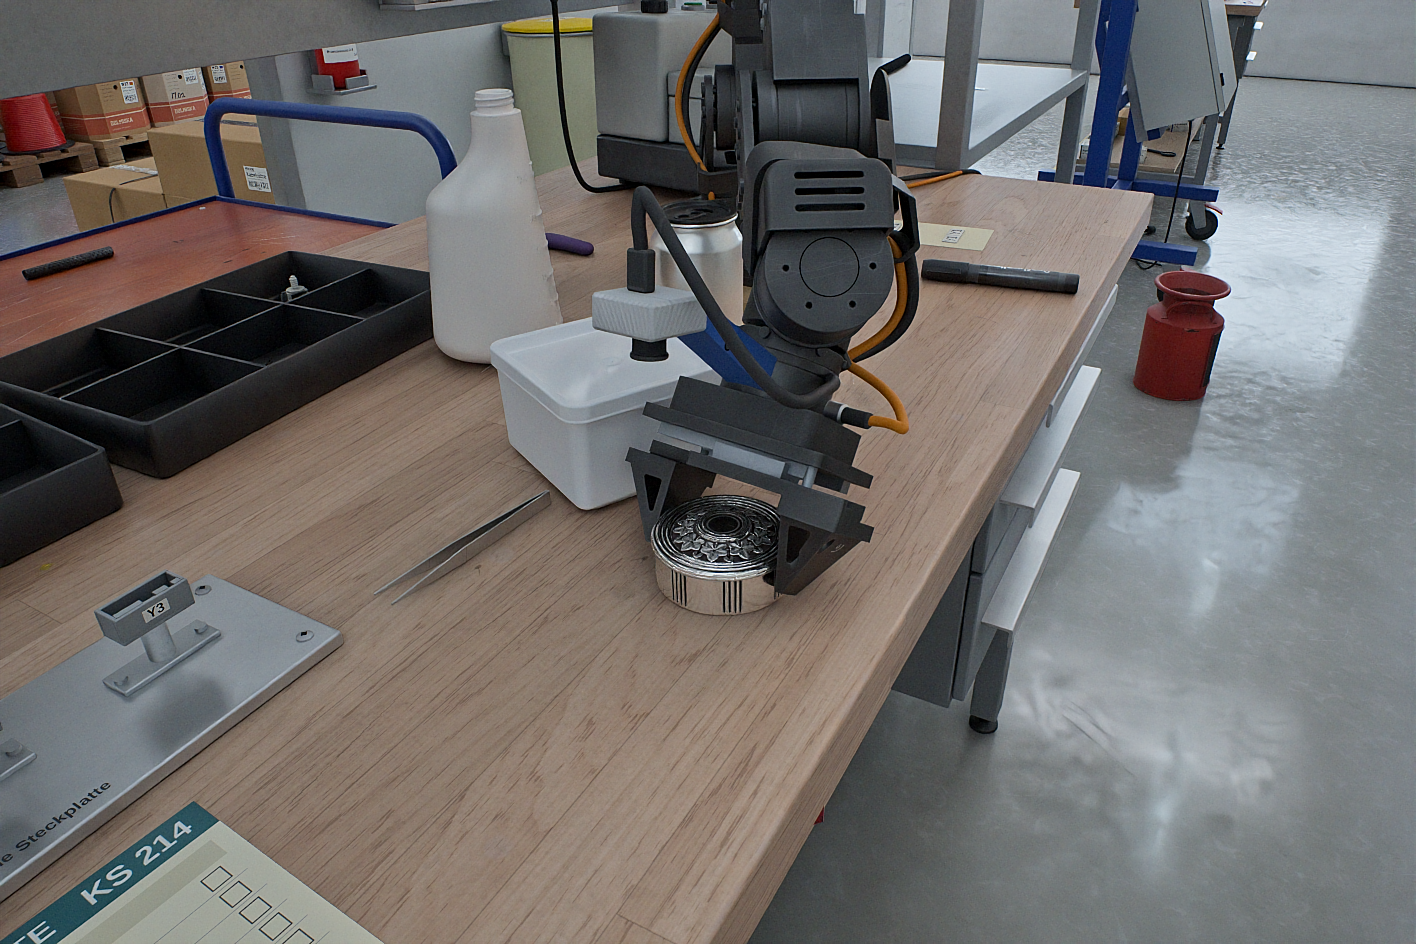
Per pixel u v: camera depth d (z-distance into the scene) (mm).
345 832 366
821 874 1361
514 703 426
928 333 793
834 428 473
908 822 1437
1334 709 1620
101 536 547
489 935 328
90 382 727
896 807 1462
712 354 453
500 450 630
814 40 475
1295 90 7363
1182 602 1882
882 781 1507
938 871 1361
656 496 527
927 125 1470
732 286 680
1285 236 3999
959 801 1469
